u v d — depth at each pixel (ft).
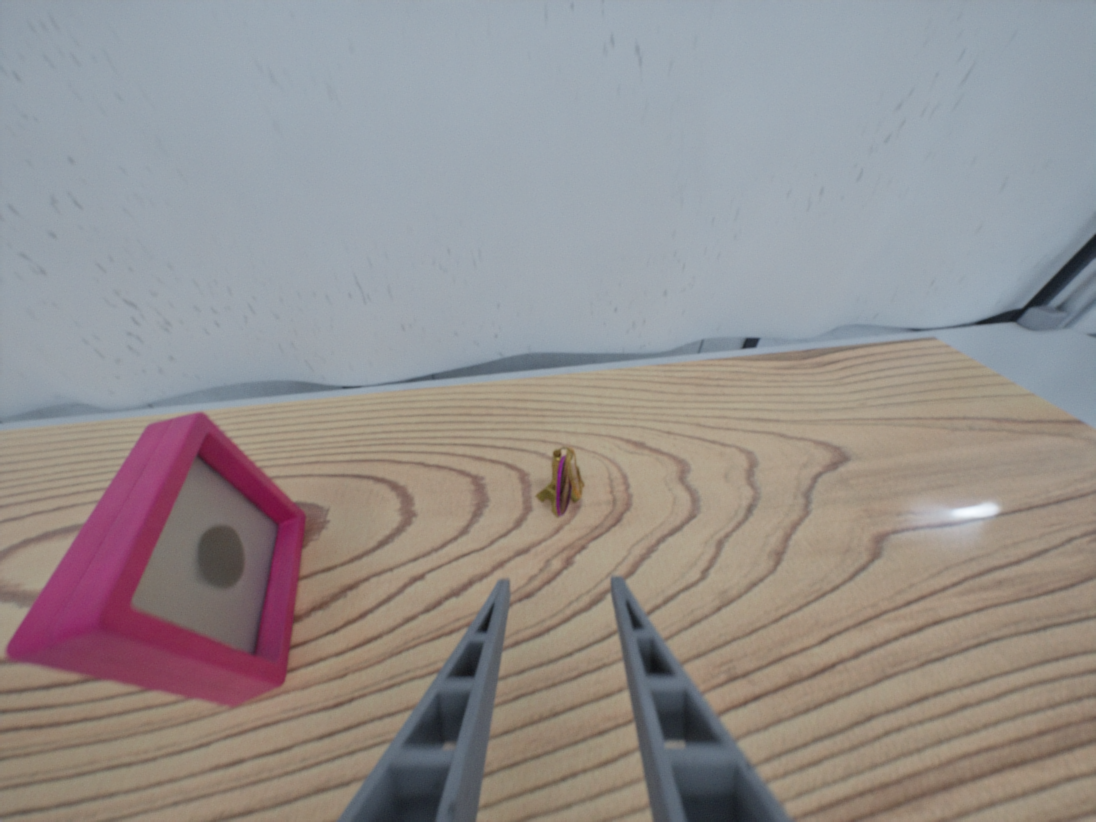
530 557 0.651
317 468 0.828
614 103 0.729
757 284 1.057
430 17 0.618
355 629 0.576
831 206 0.905
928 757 0.444
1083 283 1.065
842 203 0.896
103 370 0.955
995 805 0.414
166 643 0.369
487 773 0.449
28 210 0.735
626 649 0.309
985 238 0.985
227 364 1.057
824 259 0.987
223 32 0.574
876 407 0.898
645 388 0.990
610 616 0.574
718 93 0.708
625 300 1.017
